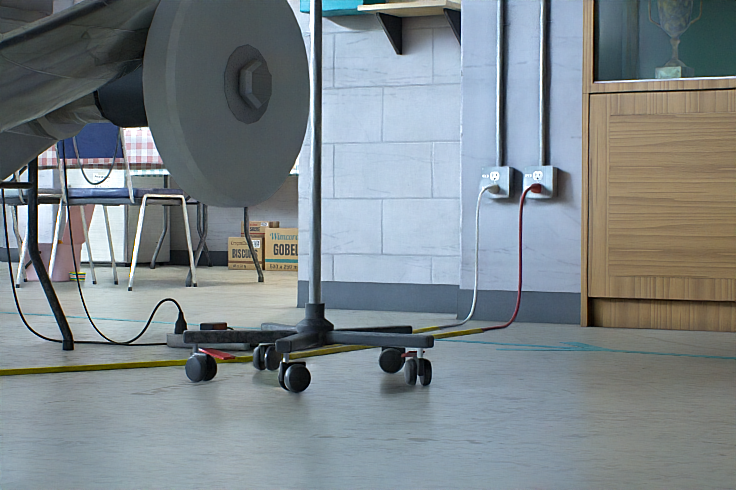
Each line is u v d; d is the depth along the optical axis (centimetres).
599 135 516.8
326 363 388.7
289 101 57.0
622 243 513.4
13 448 245.7
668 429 271.5
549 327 518.1
